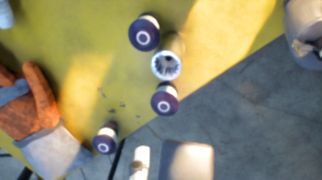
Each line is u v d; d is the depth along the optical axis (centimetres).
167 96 37.2
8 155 174.3
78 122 48.1
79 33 39.4
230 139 170.1
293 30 25.1
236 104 156.9
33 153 49.8
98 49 40.2
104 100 44.8
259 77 146.3
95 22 38.1
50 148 48.3
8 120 46.6
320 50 23.6
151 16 34.8
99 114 46.4
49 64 42.9
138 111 44.8
